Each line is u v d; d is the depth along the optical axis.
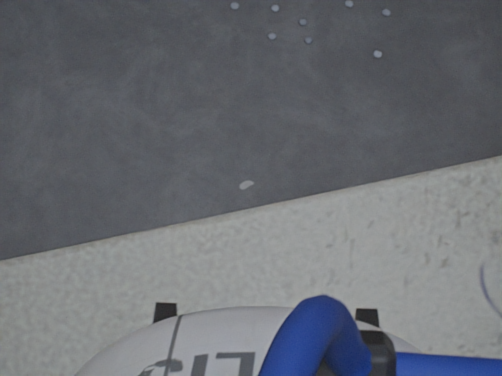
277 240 0.431
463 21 1.430
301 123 1.359
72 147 1.325
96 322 0.413
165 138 1.338
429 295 0.427
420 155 1.356
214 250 0.427
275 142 1.347
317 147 1.349
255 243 0.429
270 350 0.148
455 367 0.192
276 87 1.375
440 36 1.419
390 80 1.390
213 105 1.359
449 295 0.428
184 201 1.311
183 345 0.236
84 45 1.376
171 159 1.329
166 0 1.408
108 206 1.301
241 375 0.224
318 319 0.152
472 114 1.382
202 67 1.377
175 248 0.426
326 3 1.424
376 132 1.362
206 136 1.343
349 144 1.354
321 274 0.427
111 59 1.372
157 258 0.424
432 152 1.358
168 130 1.342
